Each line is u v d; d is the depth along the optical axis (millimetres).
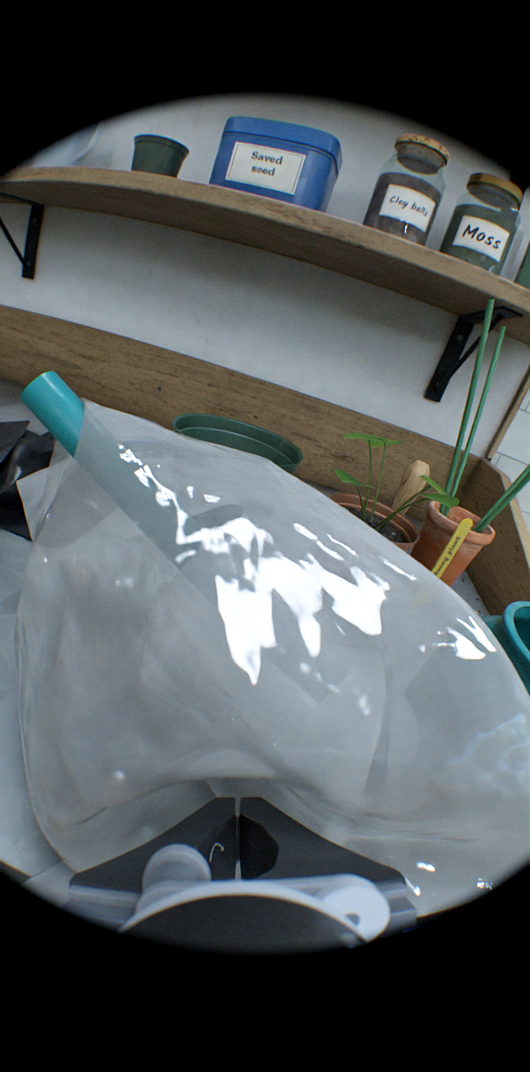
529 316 367
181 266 564
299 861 96
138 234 552
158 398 638
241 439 425
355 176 470
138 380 631
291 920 51
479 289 356
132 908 73
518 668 157
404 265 371
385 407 601
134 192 378
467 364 550
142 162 401
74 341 620
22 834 141
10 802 151
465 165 431
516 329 452
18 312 613
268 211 361
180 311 594
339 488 648
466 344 539
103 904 73
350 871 89
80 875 82
